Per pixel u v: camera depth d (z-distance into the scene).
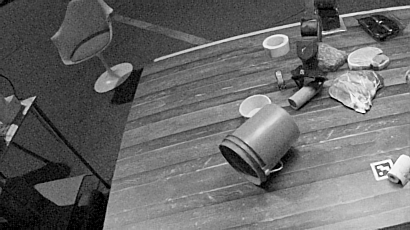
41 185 1.984
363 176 1.074
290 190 1.058
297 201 1.034
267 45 1.433
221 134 1.209
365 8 3.266
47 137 2.535
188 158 1.154
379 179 1.065
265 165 0.978
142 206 1.049
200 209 1.033
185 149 1.179
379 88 1.301
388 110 1.231
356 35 1.520
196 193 1.068
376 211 1.003
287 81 1.354
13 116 1.381
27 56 3.603
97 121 2.578
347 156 1.121
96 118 2.603
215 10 3.493
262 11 3.367
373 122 1.201
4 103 1.325
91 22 2.603
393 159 1.106
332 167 1.099
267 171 0.978
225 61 1.470
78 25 2.543
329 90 1.278
